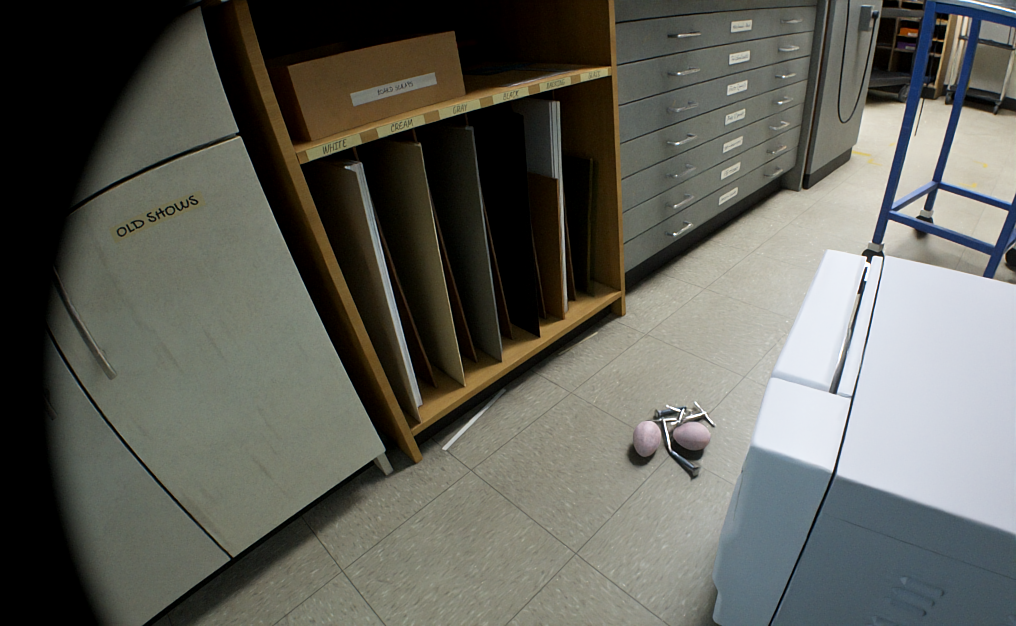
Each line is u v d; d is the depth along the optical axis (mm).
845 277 657
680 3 1137
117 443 578
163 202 528
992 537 360
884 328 557
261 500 786
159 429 620
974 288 617
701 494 957
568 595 816
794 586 528
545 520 930
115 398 559
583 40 1026
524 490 986
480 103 828
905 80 3428
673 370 1246
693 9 1181
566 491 979
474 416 1154
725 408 1133
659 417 1122
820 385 500
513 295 1225
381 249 850
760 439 444
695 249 1746
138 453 605
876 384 487
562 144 1234
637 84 1146
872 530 421
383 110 752
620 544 884
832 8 1678
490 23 1163
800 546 490
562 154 1233
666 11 1113
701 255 1709
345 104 701
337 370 811
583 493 973
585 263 1338
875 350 528
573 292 1339
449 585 838
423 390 1100
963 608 421
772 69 1600
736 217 1941
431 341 1114
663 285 1567
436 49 779
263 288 668
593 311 1323
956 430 434
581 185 1235
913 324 561
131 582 643
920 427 439
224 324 643
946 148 1575
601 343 1349
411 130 825
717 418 1110
